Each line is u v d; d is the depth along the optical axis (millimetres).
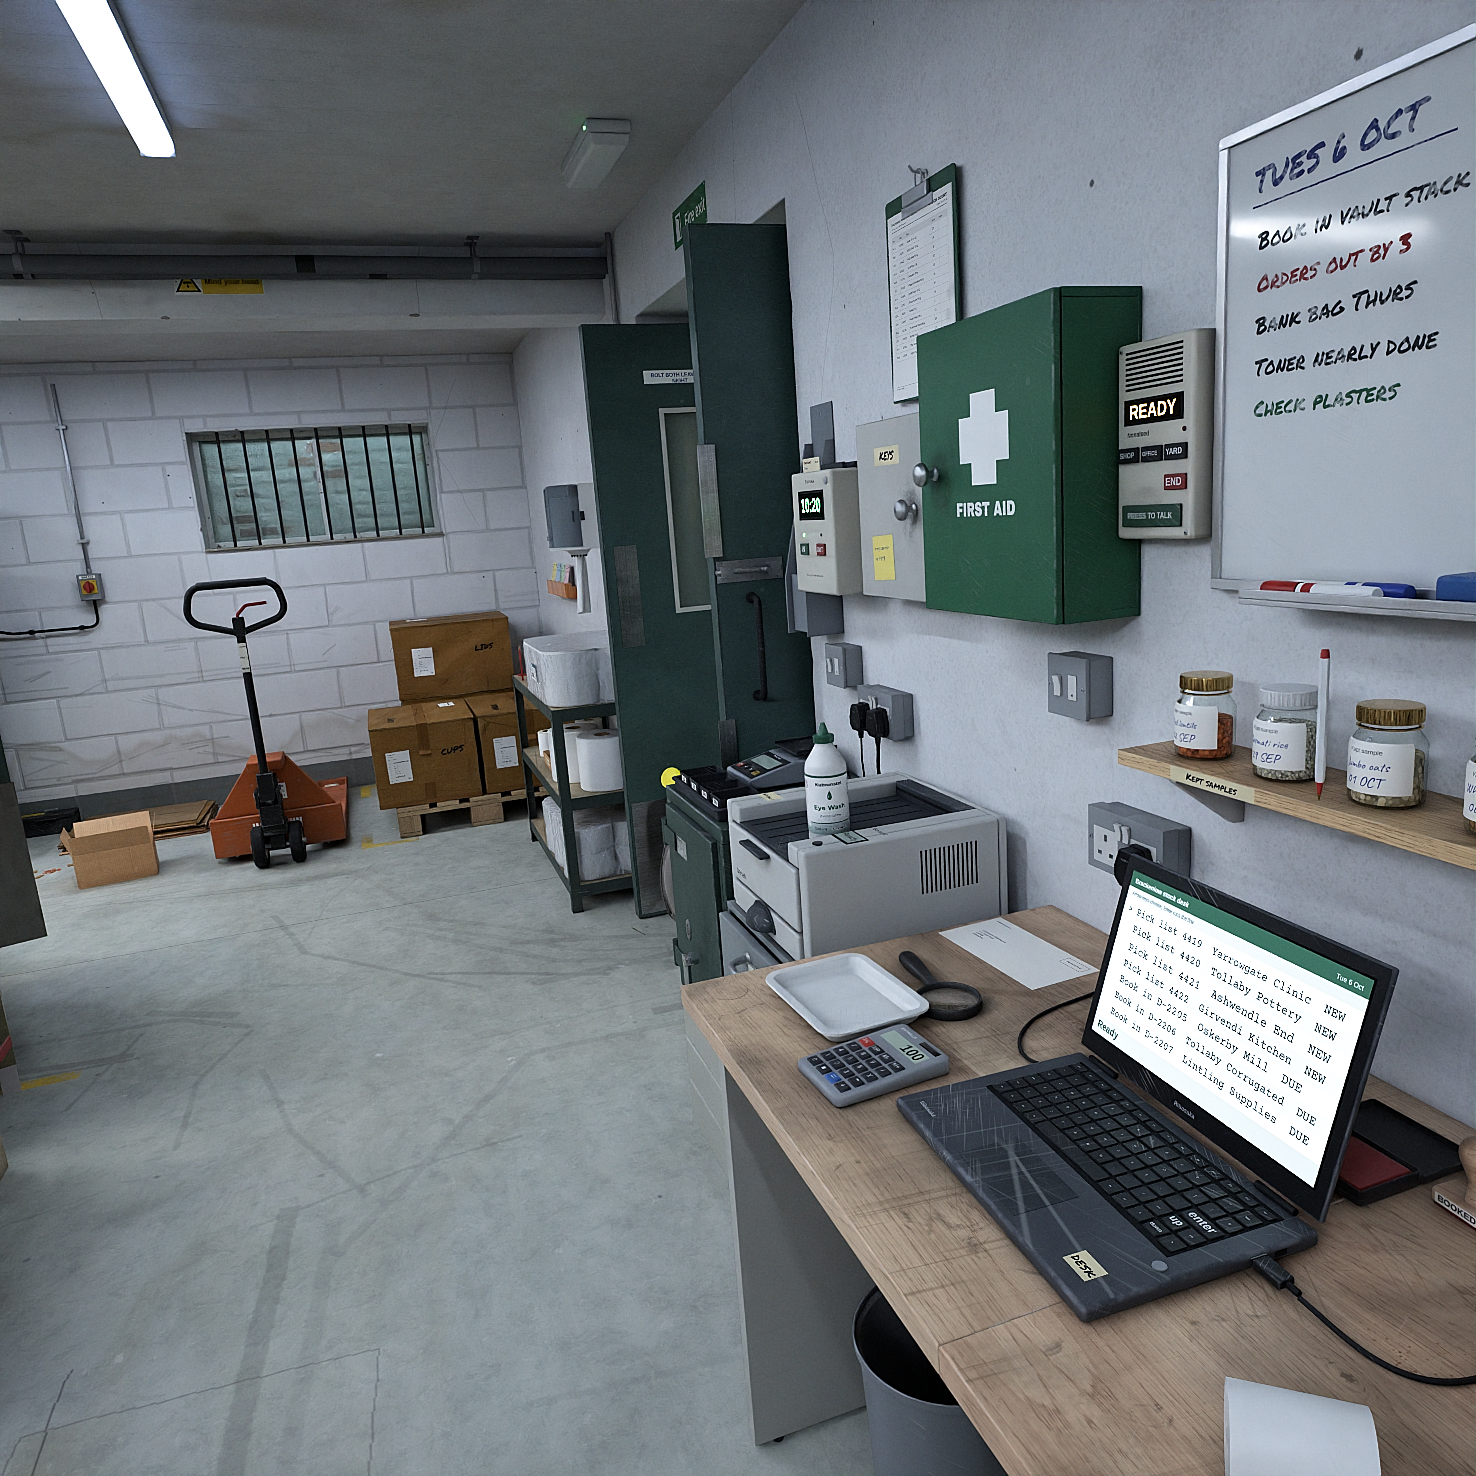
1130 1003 1117
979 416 1424
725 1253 2009
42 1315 1977
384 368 5666
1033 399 1309
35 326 3310
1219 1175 951
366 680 5907
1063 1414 740
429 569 5919
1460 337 923
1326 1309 815
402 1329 1877
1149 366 1242
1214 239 1177
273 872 4531
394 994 3244
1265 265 1103
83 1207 2296
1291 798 1029
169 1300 1992
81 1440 1691
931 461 1558
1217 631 1251
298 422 5574
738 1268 1527
